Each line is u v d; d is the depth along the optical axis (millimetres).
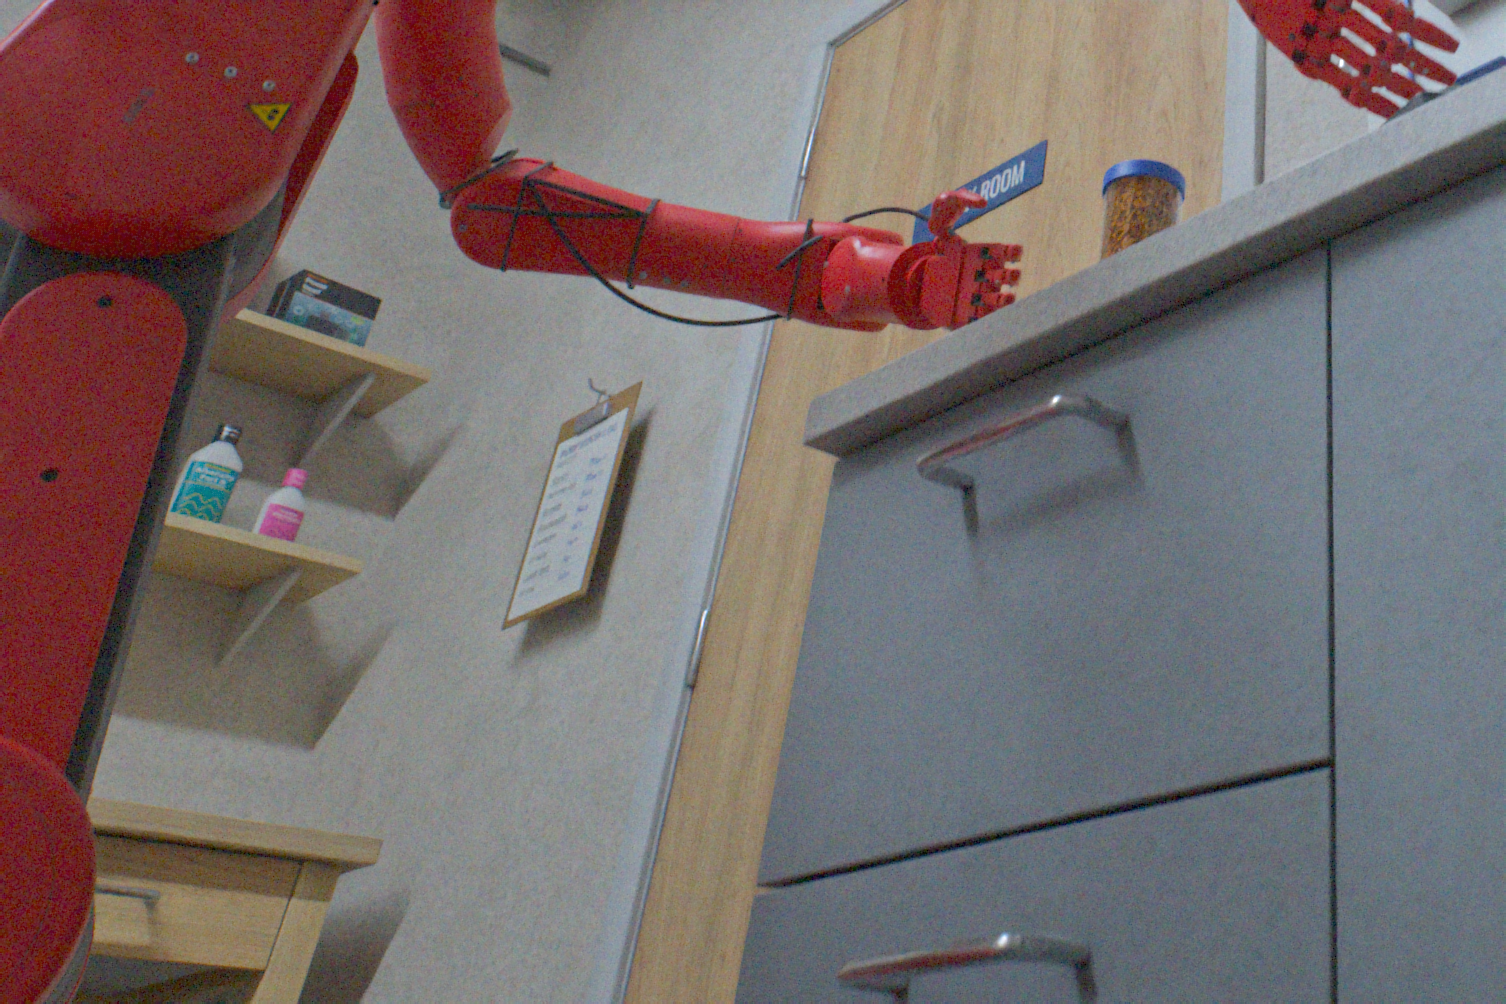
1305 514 743
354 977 2217
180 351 908
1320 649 701
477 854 2147
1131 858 718
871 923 811
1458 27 1582
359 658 2718
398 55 1393
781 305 1497
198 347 924
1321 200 798
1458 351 727
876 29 2507
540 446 2623
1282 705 701
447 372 3071
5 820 743
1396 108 991
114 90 928
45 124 900
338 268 3007
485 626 2451
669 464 2295
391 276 3075
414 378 2808
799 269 1495
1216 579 762
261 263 1052
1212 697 730
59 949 731
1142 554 804
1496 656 640
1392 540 702
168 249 934
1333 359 777
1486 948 586
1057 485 873
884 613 924
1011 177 2033
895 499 970
